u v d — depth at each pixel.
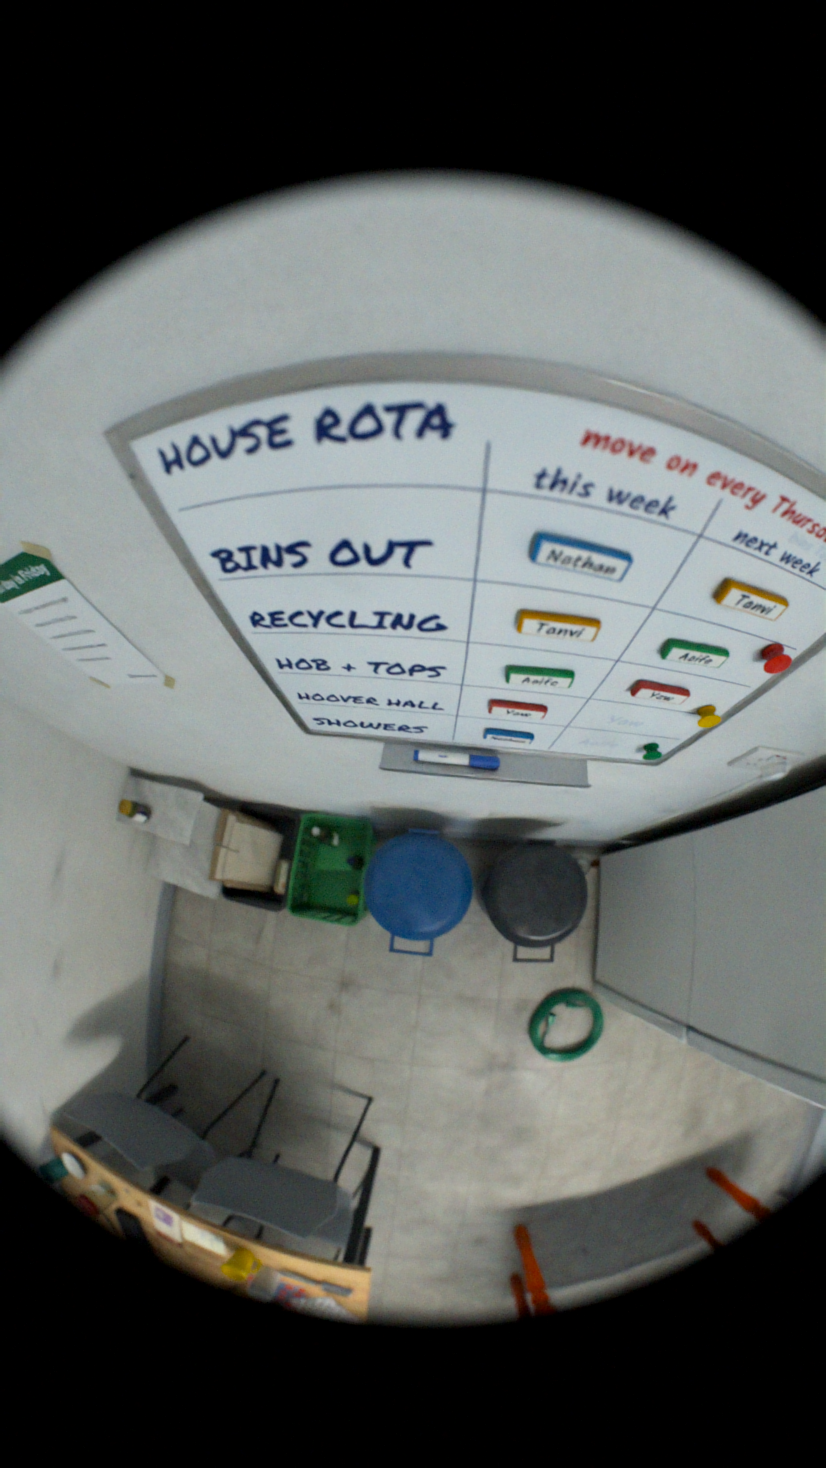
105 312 0.055
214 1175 0.477
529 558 0.230
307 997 1.264
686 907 0.806
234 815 1.314
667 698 0.348
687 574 0.209
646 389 0.104
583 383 0.110
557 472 0.165
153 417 0.121
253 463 0.168
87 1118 0.415
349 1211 0.558
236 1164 0.560
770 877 0.532
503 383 0.119
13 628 0.321
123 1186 0.338
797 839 0.479
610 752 0.530
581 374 0.106
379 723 0.522
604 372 0.109
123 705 0.575
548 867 0.932
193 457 0.157
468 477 0.178
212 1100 1.019
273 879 1.444
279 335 0.101
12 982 0.507
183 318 0.078
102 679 0.471
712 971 0.630
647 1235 0.588
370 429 0.152
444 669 0.377
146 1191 0.359
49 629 0.330
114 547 0.227
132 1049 0.941
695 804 0.737
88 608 0.299
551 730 0.483
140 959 1.137
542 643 0.317
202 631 0.353
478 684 0.397
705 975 0.649
